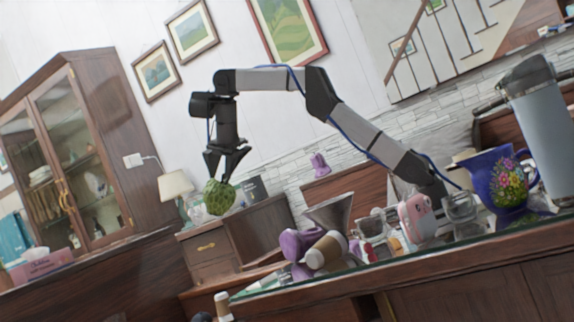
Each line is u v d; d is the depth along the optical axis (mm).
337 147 3191
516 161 1218
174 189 3714
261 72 1552
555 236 1051
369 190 2865
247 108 3489
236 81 1564
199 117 1625
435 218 1309
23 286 2147
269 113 3405
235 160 1646
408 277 1240
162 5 3696
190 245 3306
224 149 1599
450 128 2466
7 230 5191
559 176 1065
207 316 2399
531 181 1258
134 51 3931
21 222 5132
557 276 1160
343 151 3175
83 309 2278
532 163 1629
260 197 3363
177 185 3723
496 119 2445
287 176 3428
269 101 3386
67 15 4245
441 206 1453
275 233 3332
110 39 4040
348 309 1369
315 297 1396
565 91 2270
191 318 2569
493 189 1207
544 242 1064
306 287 1405
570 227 1033
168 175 3734
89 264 2342
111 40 4037
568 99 2273
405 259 1251
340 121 1502
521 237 1086
